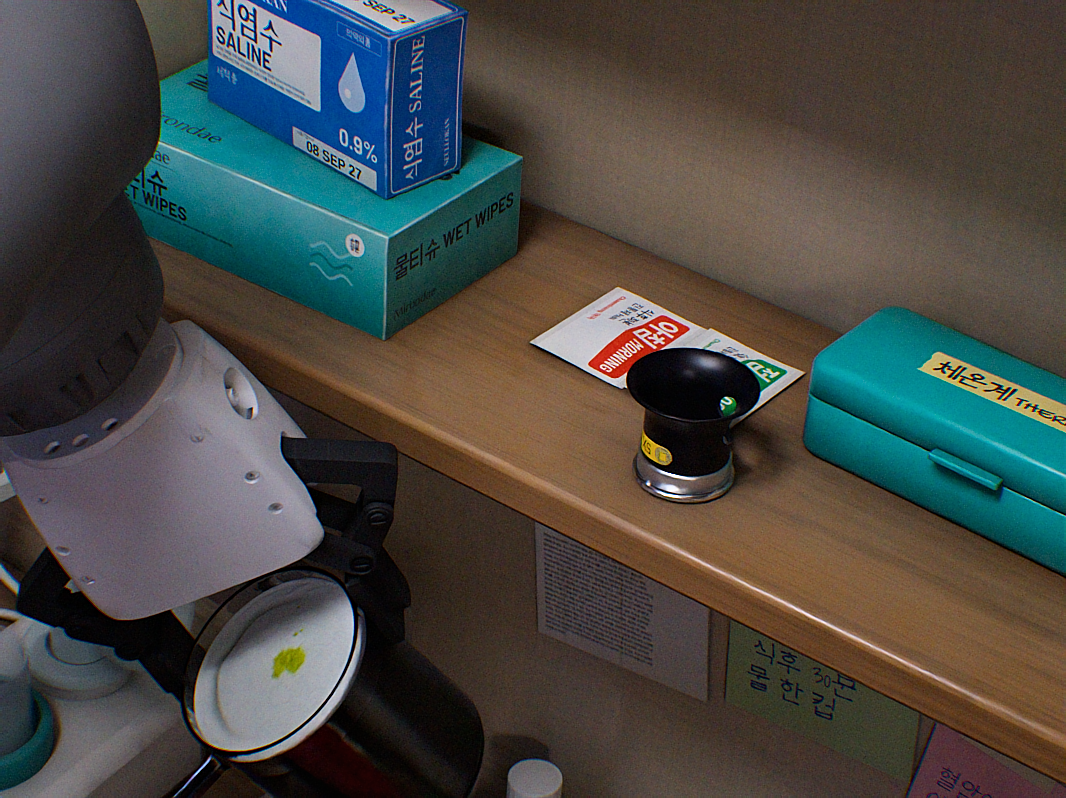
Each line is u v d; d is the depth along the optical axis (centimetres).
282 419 86.6
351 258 93.7
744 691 110.8
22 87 65.4
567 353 94.3
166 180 98.6
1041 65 86.1
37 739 121.1
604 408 91.4
